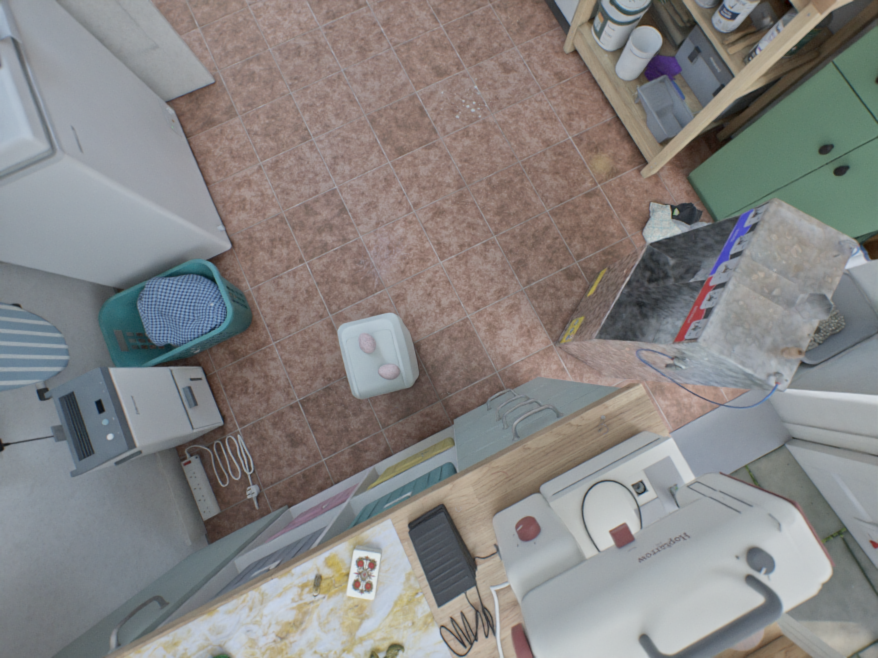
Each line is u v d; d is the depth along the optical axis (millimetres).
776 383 739
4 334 1084
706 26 1252
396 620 635
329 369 1595
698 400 1558
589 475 601
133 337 1460
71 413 1104
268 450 1549
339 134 1756
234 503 1520
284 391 1583
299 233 1686
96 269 1357
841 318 1574
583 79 1782
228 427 1564
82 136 1023
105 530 1160
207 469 1541
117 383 1140
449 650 628
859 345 1487
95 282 1424
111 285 1486
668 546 412
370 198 1707
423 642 629
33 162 906
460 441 1018
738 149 1374
